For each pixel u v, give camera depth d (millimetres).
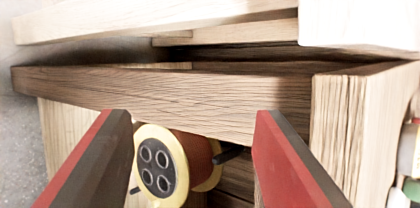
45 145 652
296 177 62
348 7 171
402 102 363
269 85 242
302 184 59
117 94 401
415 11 384
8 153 754
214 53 1043
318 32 186
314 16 186
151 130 720
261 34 786
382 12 184
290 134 79
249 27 808
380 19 180
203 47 1072
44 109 637
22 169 784
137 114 377
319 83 190
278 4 248
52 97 565
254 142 101
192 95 305
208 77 286
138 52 1055
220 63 919
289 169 66
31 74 632
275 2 249
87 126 724
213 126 291
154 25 364
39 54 790
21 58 756
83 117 714
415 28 418
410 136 355
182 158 658
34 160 806
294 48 843
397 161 364
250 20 326
